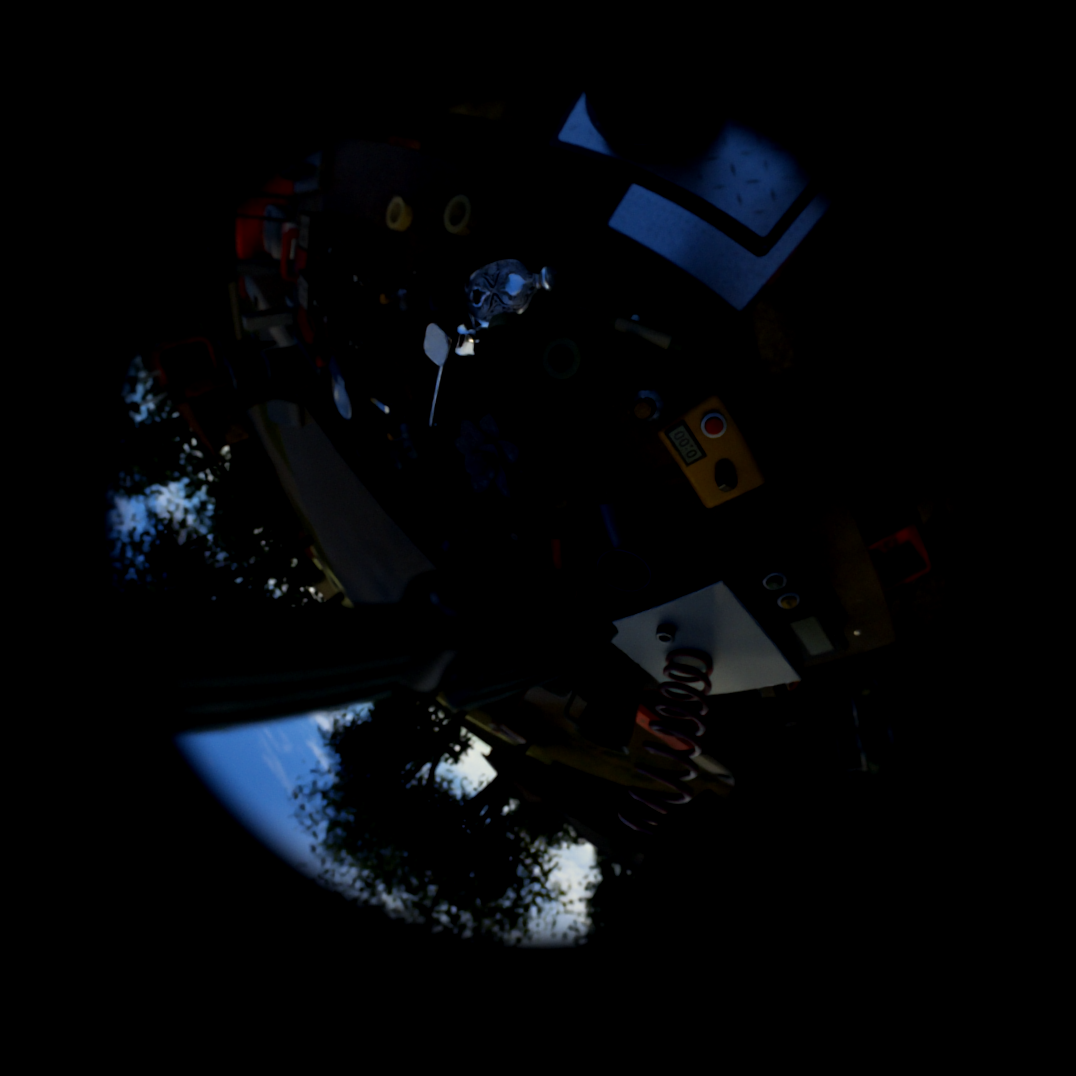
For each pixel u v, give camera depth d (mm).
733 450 231
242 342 451
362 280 316
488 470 341
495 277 247
